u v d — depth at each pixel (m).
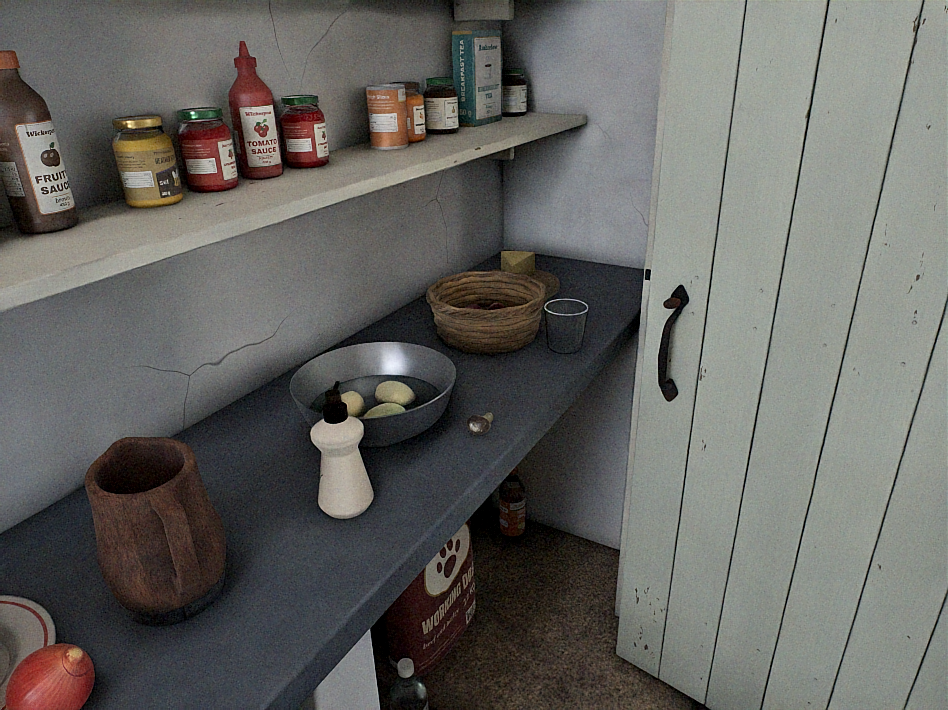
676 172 1.186
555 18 1.675
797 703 1.409
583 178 1.799
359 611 0.771
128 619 0.758
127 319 1.005
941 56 0.896
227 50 1.060
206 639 0.730
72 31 0.853
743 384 1.241
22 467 0.912
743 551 1.366
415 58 1.473
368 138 1.395
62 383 0.937
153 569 0.706
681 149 1.166
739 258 1.166
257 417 1.152
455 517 0.936
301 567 0.827
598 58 1.662
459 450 1.048
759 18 1.019
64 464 0.966
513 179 1.905
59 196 0.787
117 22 0.902
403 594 1.562
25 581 0.814
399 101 1.261
